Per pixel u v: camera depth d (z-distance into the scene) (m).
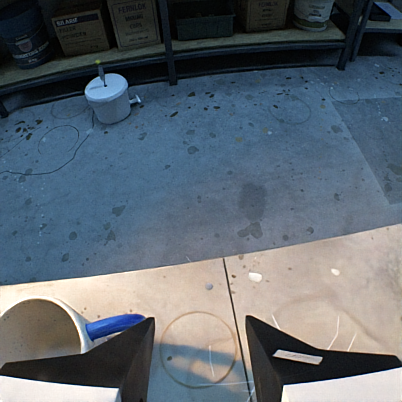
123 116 1.684
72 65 1.686
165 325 0.287
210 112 1.696
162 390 0.253
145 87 1.858
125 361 0.083
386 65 1.948
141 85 1.872
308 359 0.080
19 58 1.643
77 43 1.690
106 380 0.072
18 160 1.580
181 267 0.319
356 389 0.063
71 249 1.270
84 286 0.311
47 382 0.066
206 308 0.294
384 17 1.759
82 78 1.969
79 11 1.537
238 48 1.714
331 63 1.950
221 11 1.838
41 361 0.078
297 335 0.275
